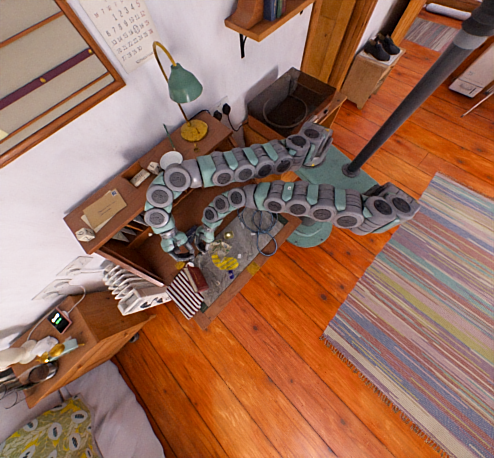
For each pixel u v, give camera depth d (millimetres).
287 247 1620
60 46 437
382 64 1669
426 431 1155
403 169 1793
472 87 1943
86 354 910
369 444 1158
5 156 490
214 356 1382
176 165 499
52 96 482
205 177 518
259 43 869
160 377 1363
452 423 1158
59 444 865
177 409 1291
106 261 1103
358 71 1826
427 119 1974
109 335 1017
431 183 1719
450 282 1426
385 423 1185
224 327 1443
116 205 698
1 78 407
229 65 828
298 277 1528
